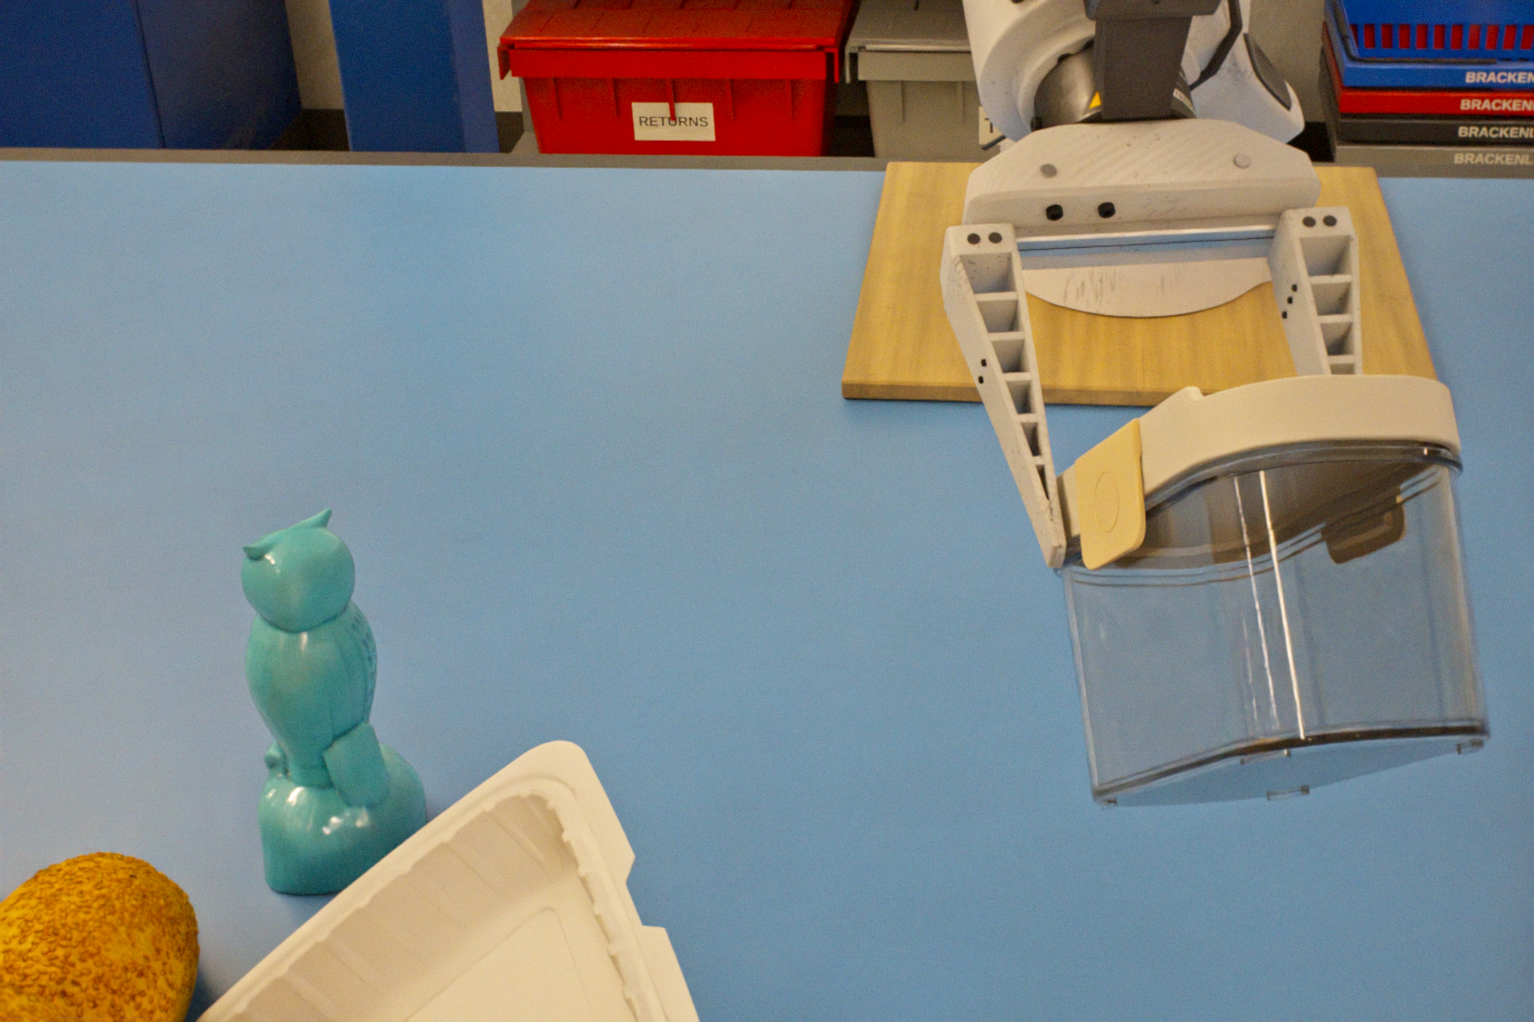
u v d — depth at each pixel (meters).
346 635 0.770
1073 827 0.813
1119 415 1.092
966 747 0.859
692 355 1.171
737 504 1.031
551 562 0.993
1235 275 1.173
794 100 3.094
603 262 1.282
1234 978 0.740
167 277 1.290
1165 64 0.684
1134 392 1.093
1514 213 1.289
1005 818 0.820
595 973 0.650
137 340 1.216
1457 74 2.942
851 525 1.010
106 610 0.973
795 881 0.793
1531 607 0.928
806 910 0.779
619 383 1.146
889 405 1.111
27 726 0.898
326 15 3.600
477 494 1.050
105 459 1.096
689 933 0.771
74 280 1.292
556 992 0.656
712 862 0.805
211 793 0.853
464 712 0.894
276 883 0.799
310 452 1.094
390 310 1.237
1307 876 0.784
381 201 1.379
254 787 0.856
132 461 1.093
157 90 3.108
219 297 1.262
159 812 0.844
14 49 3.078
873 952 0.759
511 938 0.685
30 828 0.839
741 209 1.344
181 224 1.360
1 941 0.682
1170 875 0.788
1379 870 0.785
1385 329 1.138
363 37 1.529
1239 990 0.735
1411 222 1.284
